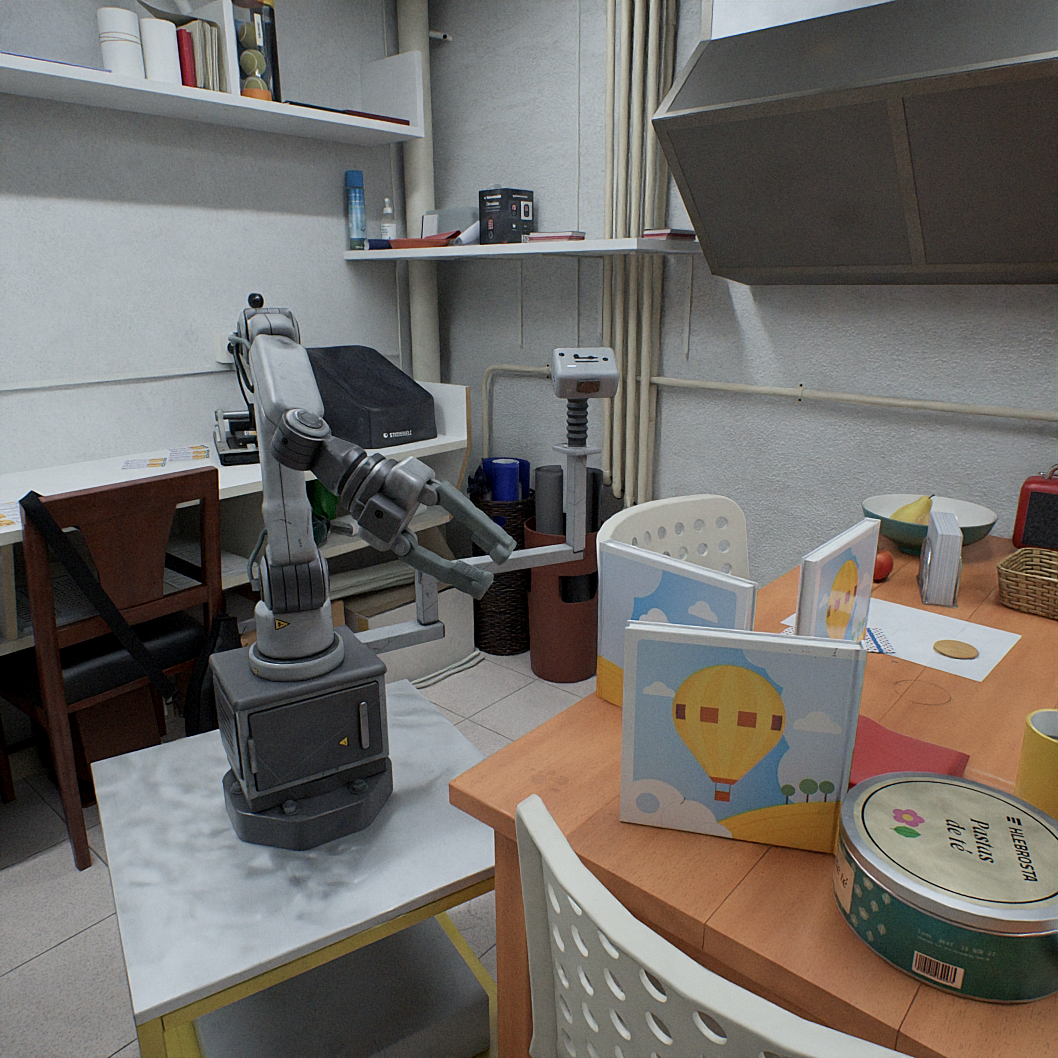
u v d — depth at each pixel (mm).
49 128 1998
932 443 2000
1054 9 1344
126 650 1867
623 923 550
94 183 2096
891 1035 604
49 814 2035
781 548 2327
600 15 2331
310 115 2227
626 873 760
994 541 1717
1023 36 1344
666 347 2428
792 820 782
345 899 975
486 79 2646
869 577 1116
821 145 1609
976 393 1912
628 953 529
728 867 767
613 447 2534
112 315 2189
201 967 879
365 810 1095
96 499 1638
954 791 747
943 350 1938
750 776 780
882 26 1544
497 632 2854
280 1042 1138
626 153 2292
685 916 713
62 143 2025
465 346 2975
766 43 1704
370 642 1171
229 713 1045
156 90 1918
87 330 2149
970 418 1932
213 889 993
